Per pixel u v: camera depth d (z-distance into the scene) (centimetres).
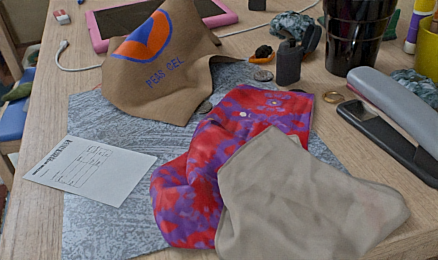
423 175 34.3
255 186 33.5
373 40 46.3
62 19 74.2
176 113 44.9
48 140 44.5
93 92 52.2
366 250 28.7
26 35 228.7
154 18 51.9
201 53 57.4
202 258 30.2
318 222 30.4
